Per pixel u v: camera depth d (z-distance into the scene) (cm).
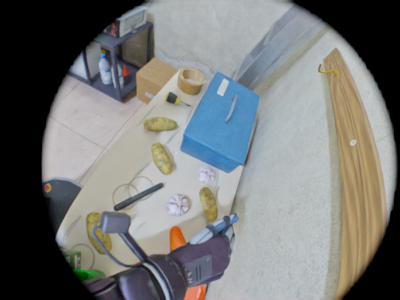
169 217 41.6
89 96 117.6
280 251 25.0
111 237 34.6
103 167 39.3
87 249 31.5
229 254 21.1
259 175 45.5
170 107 54.1
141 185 41.7
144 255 15.6
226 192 50.8
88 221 31.4
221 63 115.5
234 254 37.3
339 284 12.8
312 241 20.6
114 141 114.3
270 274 24.3
